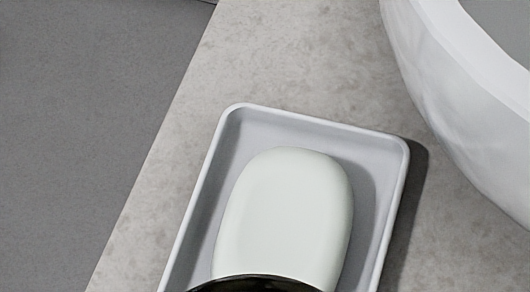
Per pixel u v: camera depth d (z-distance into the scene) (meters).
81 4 1.604
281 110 0.529
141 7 1.599
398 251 0.510
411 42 0.438
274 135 0.537
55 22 1.589
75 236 1.425
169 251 0.512
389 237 0.497
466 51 0.402
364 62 0.561
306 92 0.553
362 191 0.522
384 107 0.548
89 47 1.567
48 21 1.590
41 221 1.436
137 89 1.532
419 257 0.509
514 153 0.415
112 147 1.488
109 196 1.452
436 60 0.420
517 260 0.507
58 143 1.492
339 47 0.565
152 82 1.537
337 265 0.484
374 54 0.563
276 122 0.533
